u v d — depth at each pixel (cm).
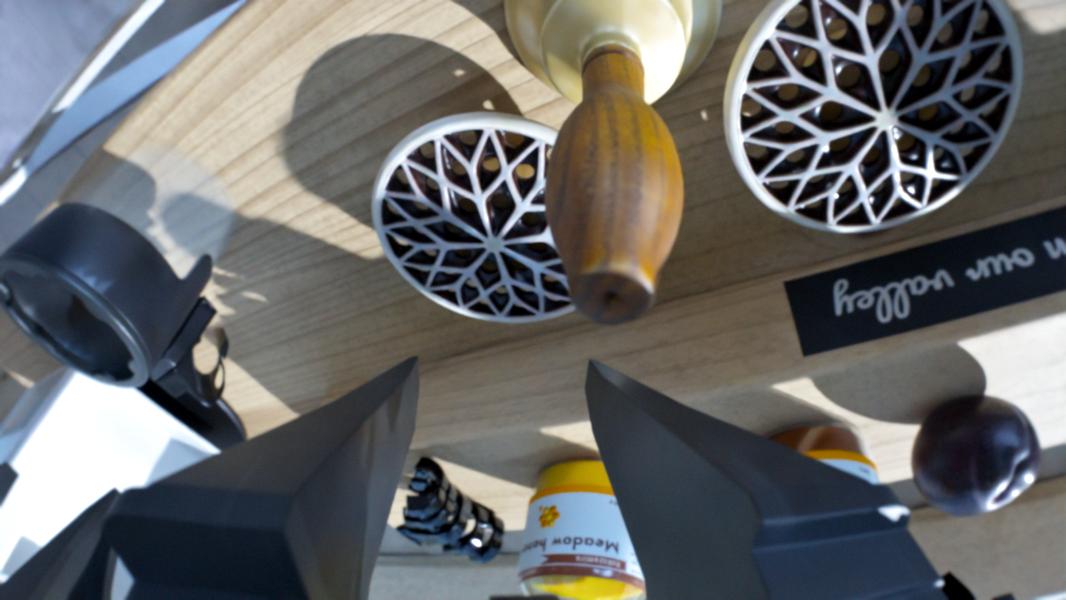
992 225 21.2
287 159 25.9
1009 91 14.7
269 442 8.1
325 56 21.6
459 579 54.8
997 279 19.4
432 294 26.5
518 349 32.4
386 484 11.0
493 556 34.2
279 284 33.0
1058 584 27.7
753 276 27.1
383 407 10.4
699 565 8.4
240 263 32.1
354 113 23.6
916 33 14.3
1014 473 17.9
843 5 14.2
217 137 25.3
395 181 22.4
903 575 6.3
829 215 19.8
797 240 25.0
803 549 6.8
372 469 10.0
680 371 25.4
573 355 29.8
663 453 9.7
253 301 34.6
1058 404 20.7
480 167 21.0
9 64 18.7
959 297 19.9
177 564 6.4
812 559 6.7
